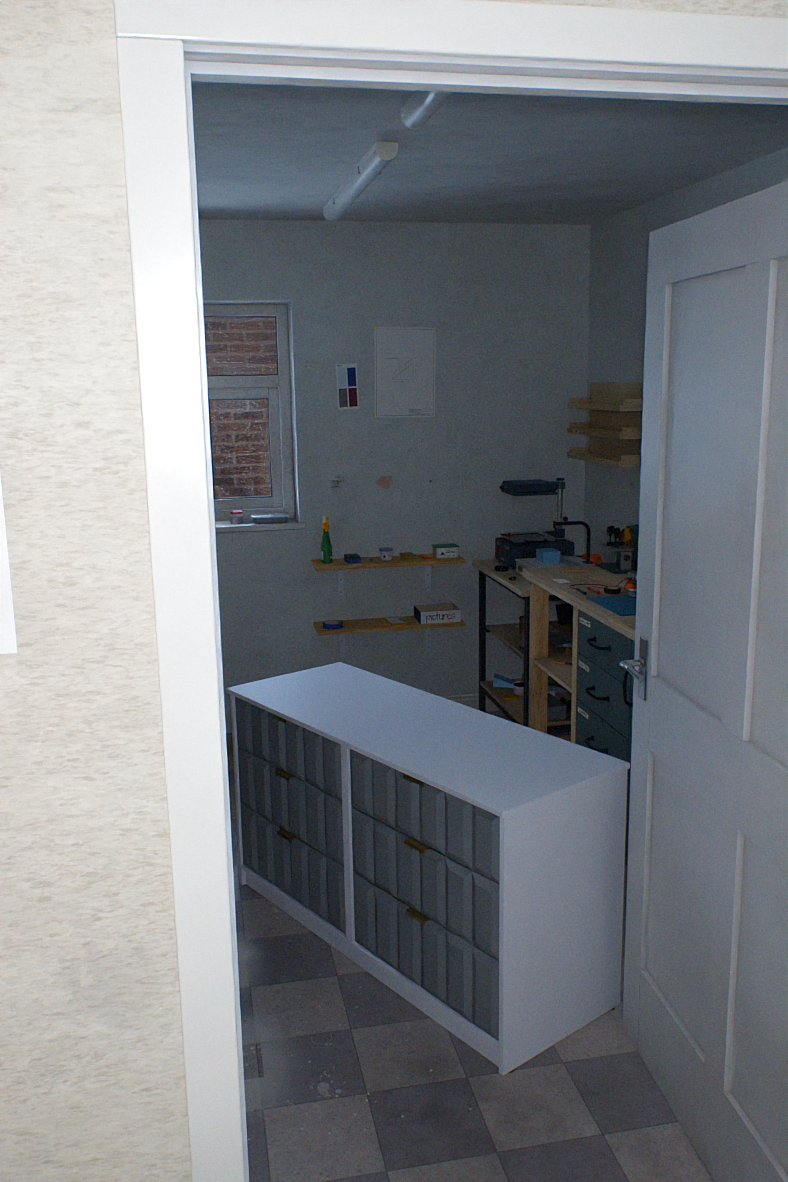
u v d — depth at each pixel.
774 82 1.123
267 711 3.146
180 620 1.078
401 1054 2.568
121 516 1.058
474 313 4.798
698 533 2.097
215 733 1.111
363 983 2.871
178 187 0.994
